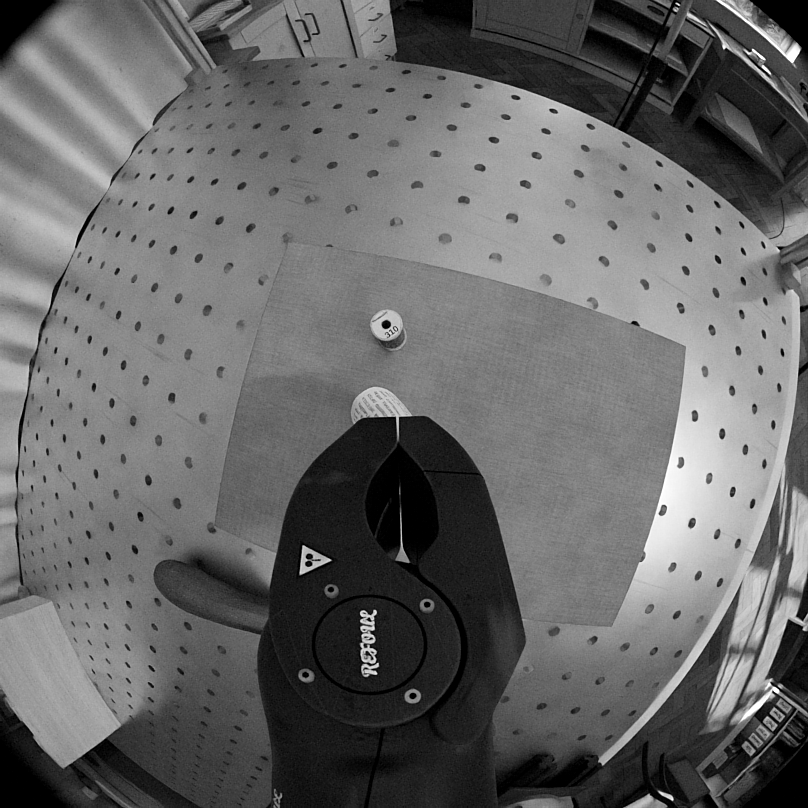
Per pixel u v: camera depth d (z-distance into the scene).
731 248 0.295
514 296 0.312
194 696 0.314
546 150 0.324
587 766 0.235
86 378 0.358
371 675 0.063
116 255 0.368
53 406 0.364
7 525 0.339
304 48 0.725
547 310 0.308
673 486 0.288
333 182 0.341
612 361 0.299
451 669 0.064
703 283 0.298
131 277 0.360
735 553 0.270
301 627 0.072
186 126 0.380
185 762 0.305
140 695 0.321
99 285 0.368
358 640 0.070
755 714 0.684
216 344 0.339
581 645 0.284
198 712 0.311
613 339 0.301
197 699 0.313
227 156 0.361
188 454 0.333
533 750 0.272
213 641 0.317
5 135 0.117
